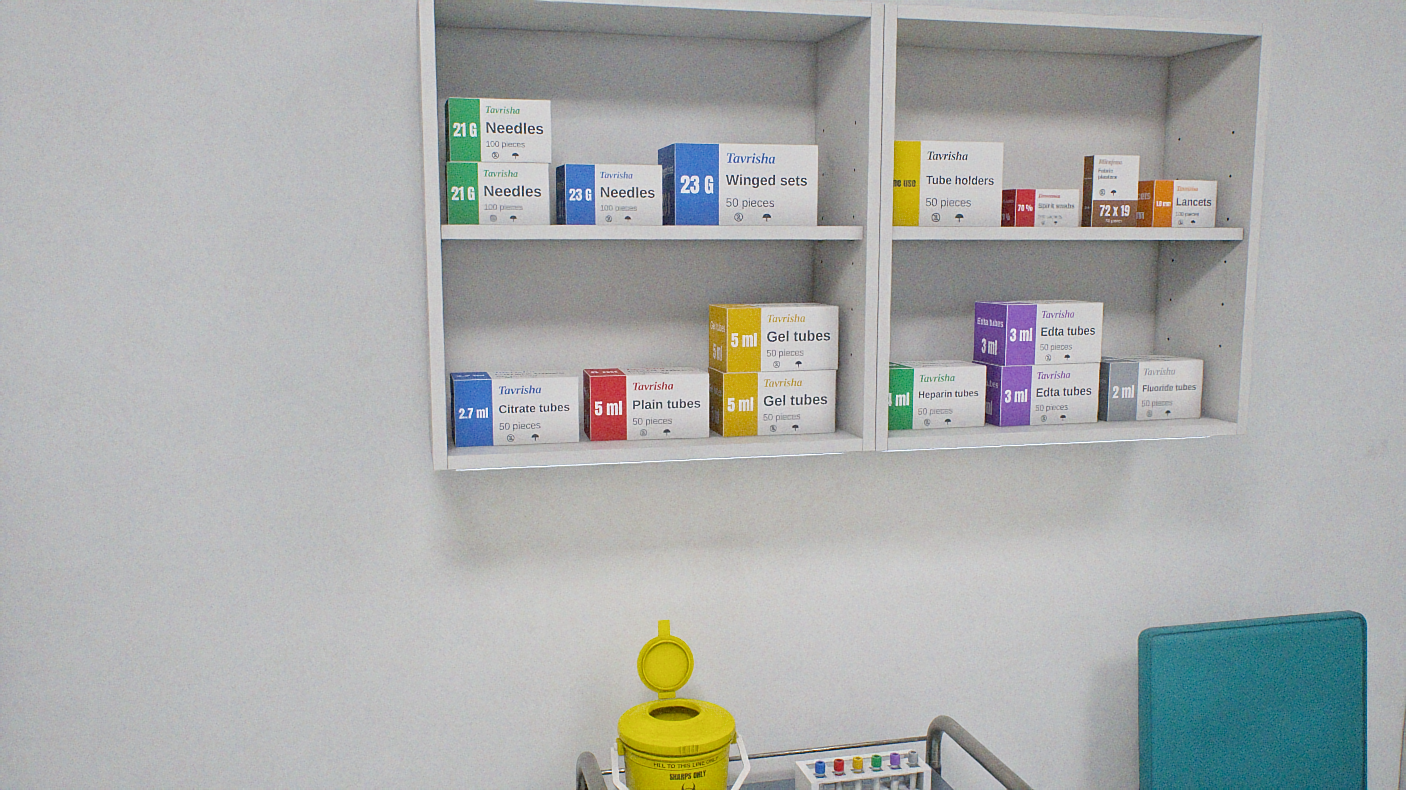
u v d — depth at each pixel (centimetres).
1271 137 205.3
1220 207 184.0
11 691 168.5
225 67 164.3
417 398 176.6
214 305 168.1
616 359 179.7
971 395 177.1
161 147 163.7
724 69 177.7
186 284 166.8
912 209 170.7
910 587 200.3
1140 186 181.7
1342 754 209.3
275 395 171.7
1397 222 213.9
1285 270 209.6
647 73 175.1
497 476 181.0
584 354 178.5
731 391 167.8
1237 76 179.3
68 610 168.9
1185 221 180.8
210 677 174.8
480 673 184.5
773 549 193.4
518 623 184.9
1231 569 215.4
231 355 169.5
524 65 170.7
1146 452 207.8
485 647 184.2
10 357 162.7
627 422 165.3
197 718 175.2
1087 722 212.4
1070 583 207.7
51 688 169.8
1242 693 203.6
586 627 187.6
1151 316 200.8
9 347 162.5
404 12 168.9
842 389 174.6
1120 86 193.7
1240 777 204.1
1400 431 220.2
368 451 175.9
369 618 179.3
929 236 167.0
